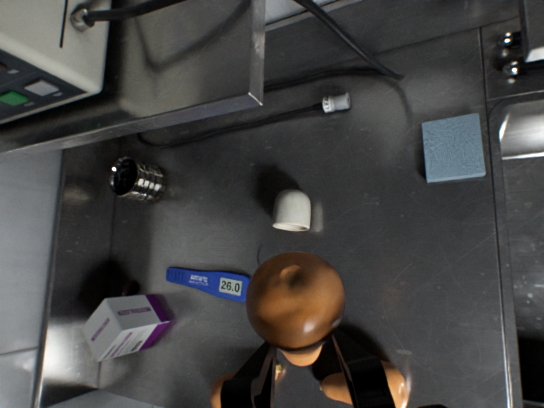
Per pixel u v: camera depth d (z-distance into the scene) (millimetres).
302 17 470
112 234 760
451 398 427
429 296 455
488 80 460
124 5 328
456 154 451
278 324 205
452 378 430
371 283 491
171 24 293
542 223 586
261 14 267
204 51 270
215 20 270
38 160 642
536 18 307
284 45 524
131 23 319
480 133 441
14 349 591
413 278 467
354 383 190
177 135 713
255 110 630
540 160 600
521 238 596
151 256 696
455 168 449
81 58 289
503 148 591
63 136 343
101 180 743
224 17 266
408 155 494
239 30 257
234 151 639
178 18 290
